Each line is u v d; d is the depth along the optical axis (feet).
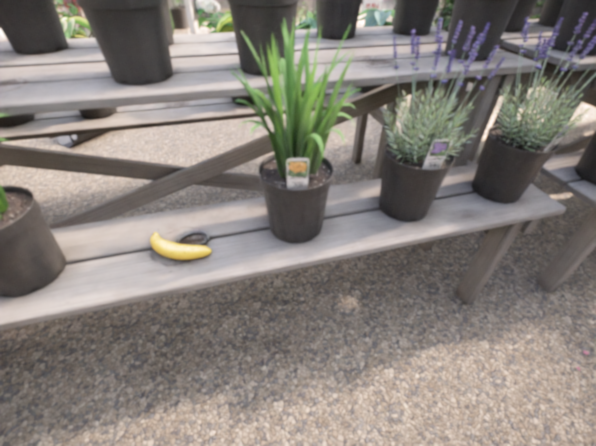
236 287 3.984
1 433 2.776
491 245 3.285
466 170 3.366
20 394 3.014
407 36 3.675
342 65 2.766
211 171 3.646
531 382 3.175
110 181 5.670
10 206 1.998
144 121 4.136
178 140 6.865
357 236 2.582
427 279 4.129
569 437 2.824
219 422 2.867
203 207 2.829
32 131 3.873
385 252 4.478
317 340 3.472
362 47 3.339
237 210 2.805
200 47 3.147
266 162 2.413
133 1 1.974
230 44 3.257
